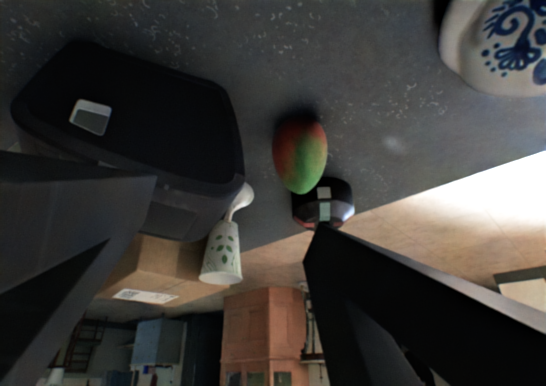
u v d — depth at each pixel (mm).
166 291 694
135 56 323
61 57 286
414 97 371
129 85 301
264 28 298
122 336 6618
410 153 462
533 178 1981
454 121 405
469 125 412
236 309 4444
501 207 2310
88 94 279
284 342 3889
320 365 3555
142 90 304
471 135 428
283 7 281
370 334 52
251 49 317
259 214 627
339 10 284
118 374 5923
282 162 370
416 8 282
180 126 303
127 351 6590
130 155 269
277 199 577
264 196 567
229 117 333
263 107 384
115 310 5545
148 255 592
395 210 2345
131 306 5260
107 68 300
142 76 312
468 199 2208
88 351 6093
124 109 287
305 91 363
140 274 586
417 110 389
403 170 499
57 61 282
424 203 2255
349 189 525
